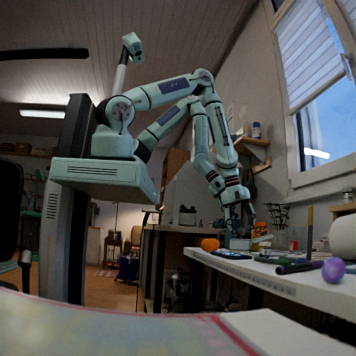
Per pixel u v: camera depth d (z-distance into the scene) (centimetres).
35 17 173.2
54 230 81.7
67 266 84.6
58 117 382.7
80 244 98.1
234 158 92.6
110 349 14.9
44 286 77.0
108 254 479.9
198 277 97.7
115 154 77.3
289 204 118.2
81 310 22.3
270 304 117.2
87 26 198.0
